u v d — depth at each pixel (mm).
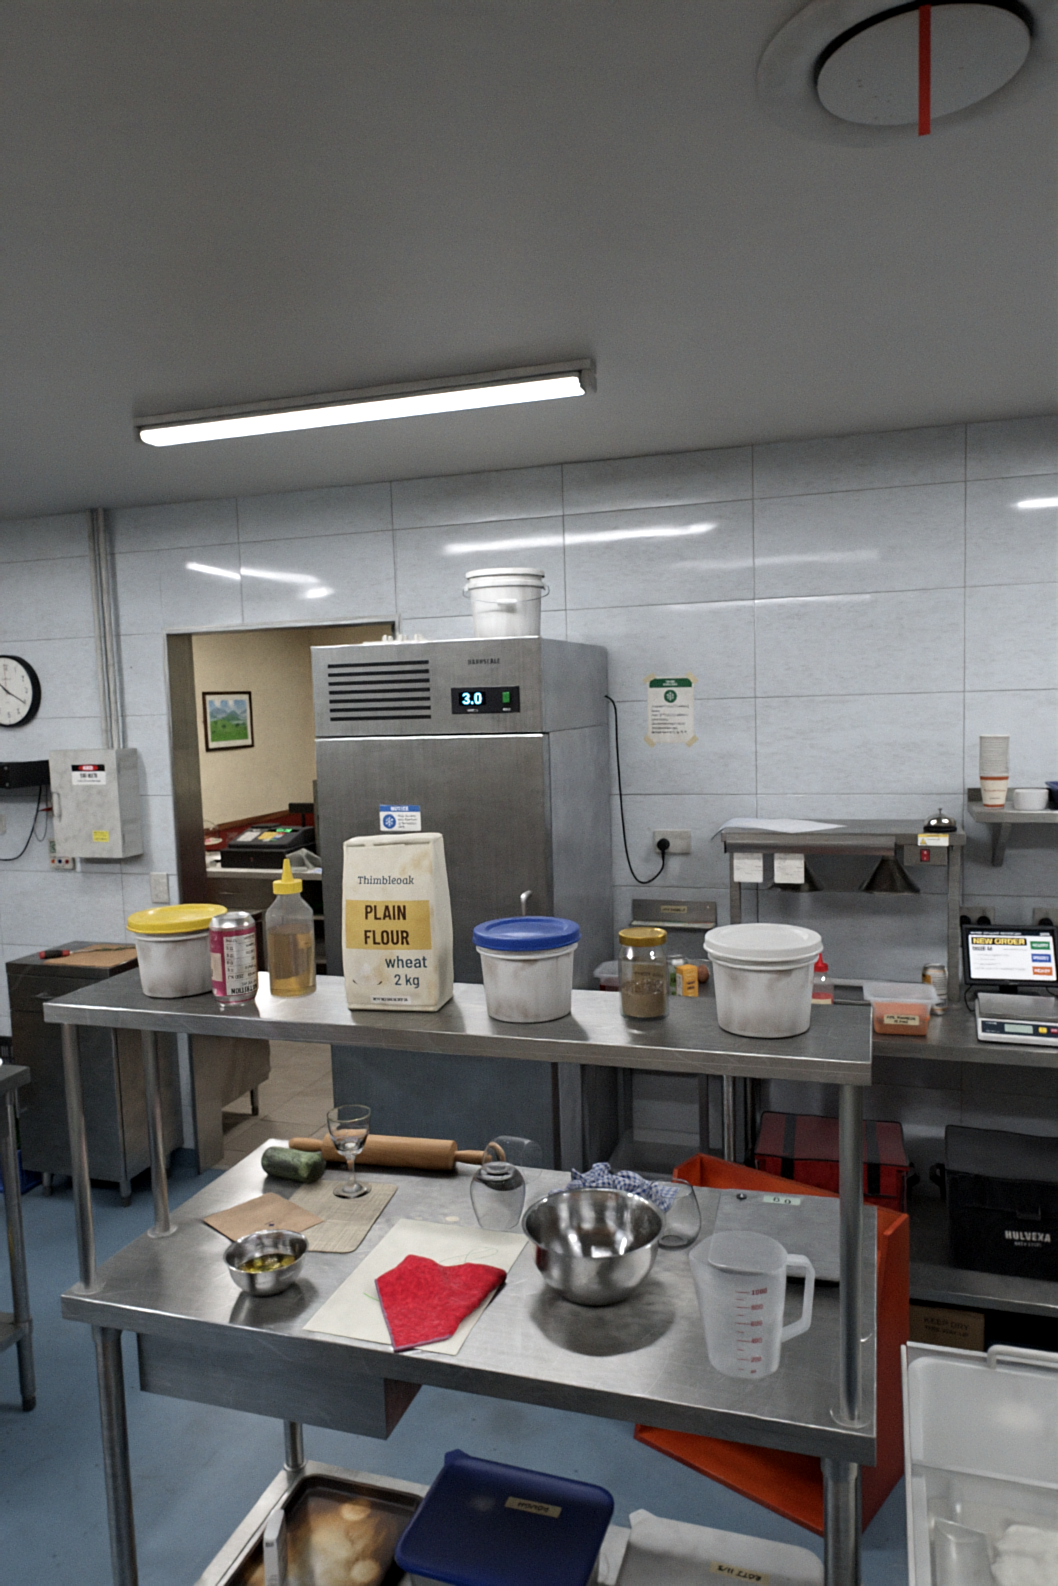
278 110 1326
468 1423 2656
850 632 3191
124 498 3739
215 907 1687
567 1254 1527
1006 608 3055
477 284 1904
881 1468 2337
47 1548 2302
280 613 3767
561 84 1289
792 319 2136
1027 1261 2785
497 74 1264
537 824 2770
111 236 1665
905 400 2772
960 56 1216
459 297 1963
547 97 1316
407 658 2841
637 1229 1687
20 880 4239
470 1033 1395
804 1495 2367
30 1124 3890
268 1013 1514
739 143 1441
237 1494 2442
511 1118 2877
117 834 3928
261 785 7467
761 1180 2631
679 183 1550
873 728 3199
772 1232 1720
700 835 3390
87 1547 2301
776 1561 1813
